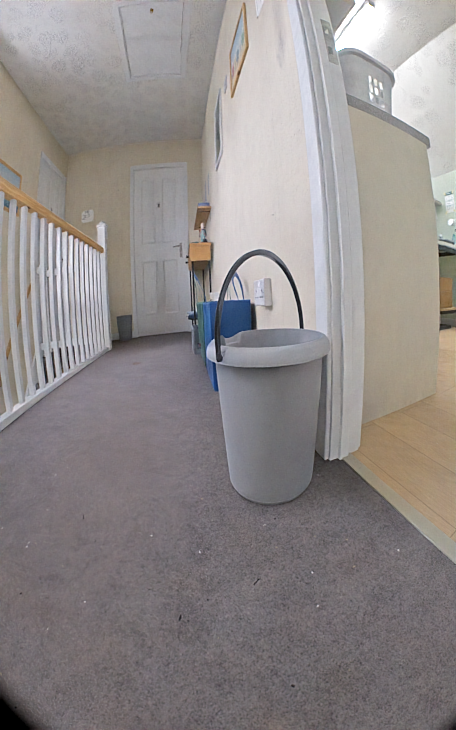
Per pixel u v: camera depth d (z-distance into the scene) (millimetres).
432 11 979
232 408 499
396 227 761
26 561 282
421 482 463
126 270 3428
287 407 463
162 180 3448
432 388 881
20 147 1712
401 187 758
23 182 1895
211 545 410
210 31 1695
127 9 1251
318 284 621
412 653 164
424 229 803
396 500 435
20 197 895
